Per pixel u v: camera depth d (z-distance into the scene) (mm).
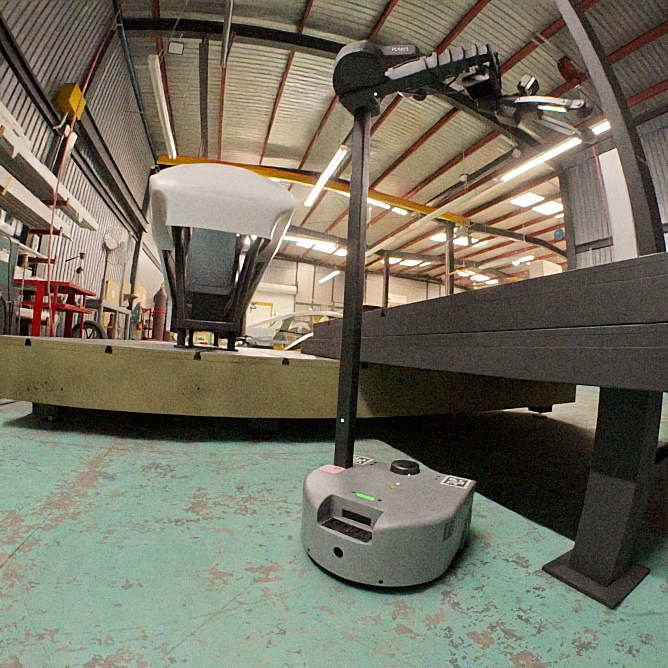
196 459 1117
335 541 526
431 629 396
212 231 2099
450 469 1184
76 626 292
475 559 589
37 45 2089
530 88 580
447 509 539
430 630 394
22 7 1552
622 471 443
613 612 343
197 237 2081
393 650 356
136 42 4272
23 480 655
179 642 328
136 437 1256
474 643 354
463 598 466
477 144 7511
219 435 1473
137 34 3695
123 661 264
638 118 4751
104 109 4395
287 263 19988
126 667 256
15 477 654
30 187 2609
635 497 416
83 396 1124
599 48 756
